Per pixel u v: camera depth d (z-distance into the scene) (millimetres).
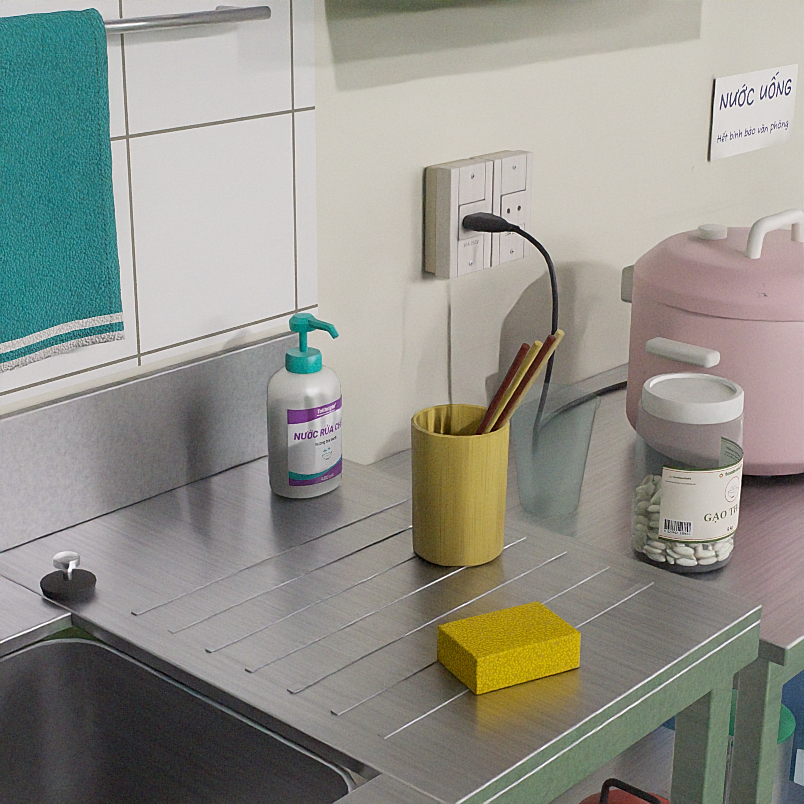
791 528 1561
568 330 1953
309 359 1442
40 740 1253
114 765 1261
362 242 1634
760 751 1386
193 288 1459
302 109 1511
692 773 1305
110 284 1310
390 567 1329
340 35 1541
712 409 1408
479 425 1287
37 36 1206
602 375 2014
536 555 1357
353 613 1252
